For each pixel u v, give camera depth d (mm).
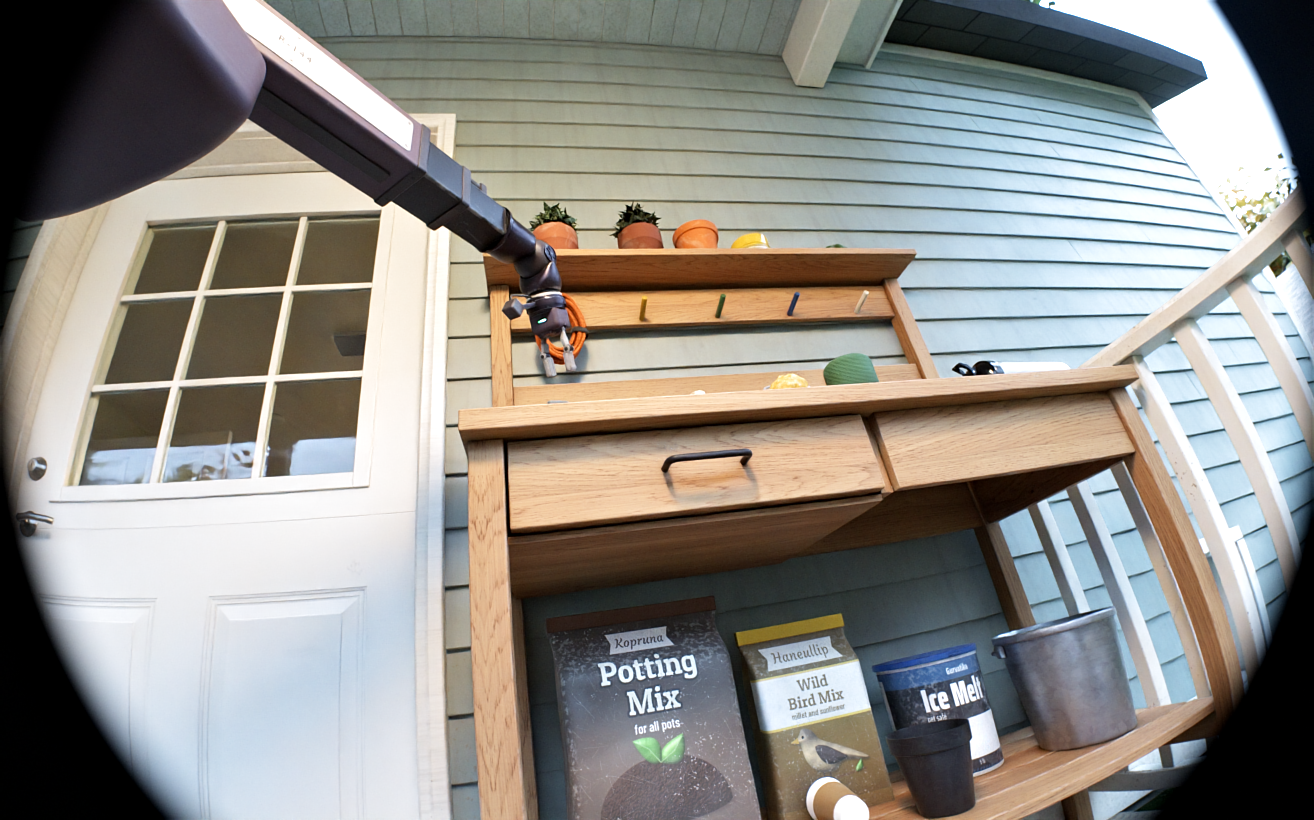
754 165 1867
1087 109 2595
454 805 908
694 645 869
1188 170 2537
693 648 862
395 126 726
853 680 912
